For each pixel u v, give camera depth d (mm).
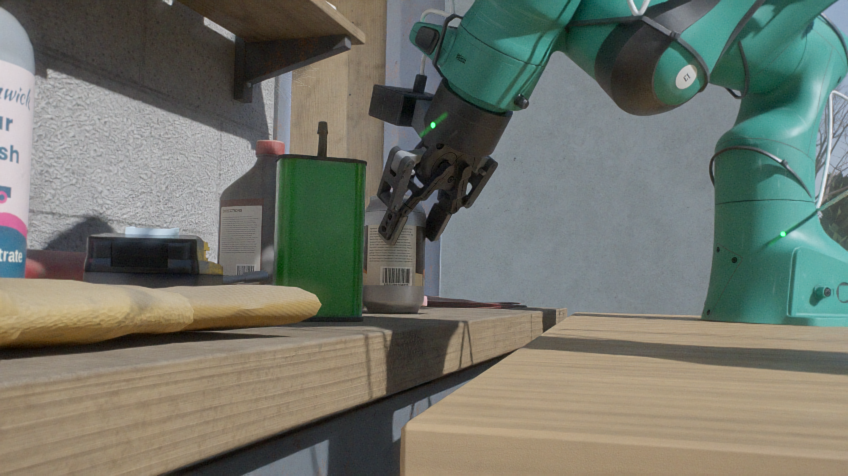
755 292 868
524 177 2408
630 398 230
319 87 2744
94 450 236
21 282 274
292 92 2776
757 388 262
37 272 686
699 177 2284
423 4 2587
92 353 289
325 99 2733
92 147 1023
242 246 1063
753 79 895
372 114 777
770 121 898
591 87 2376
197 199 1246
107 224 1053
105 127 1047
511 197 2414
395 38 2611
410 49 2592
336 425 507
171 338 374
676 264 2284
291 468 448
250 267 1054
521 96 687
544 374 290
